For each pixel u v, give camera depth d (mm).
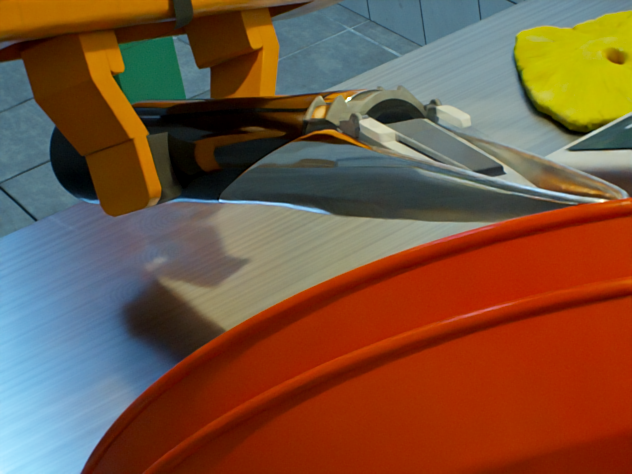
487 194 356
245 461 215
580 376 201
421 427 204
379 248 493
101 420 445
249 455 215
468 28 603
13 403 458
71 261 514
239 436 216
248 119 419
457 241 212
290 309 218
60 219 536
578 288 205
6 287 508
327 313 216
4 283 510
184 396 227
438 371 205
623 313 204
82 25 415
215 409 223
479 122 545
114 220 530
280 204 421
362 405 208
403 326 211
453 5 2409
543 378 202
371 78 582
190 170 437
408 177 372
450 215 372
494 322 205
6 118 2560
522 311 205
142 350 469
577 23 593
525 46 574
